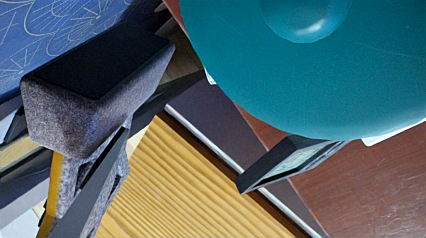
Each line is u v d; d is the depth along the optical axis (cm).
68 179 17.7
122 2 95.8
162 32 150.5
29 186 98.8
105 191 23.6
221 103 91.8
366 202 48.6
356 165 47.3
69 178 17.8
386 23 18.7
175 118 84.4
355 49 19.7
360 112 20.8
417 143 43.3
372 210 48.7
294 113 22.4
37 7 69.1
